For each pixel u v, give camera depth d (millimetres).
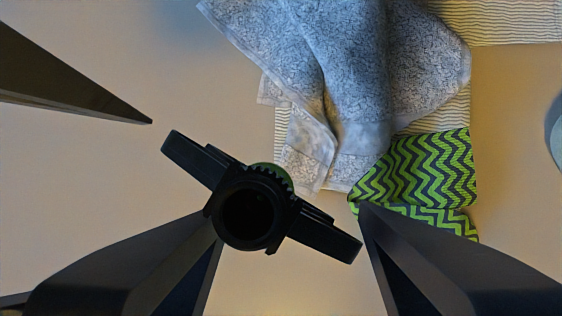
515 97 364
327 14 323
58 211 391
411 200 356
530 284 72
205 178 131
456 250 89
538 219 355
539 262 352
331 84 330
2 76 87
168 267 90
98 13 402
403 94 345
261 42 373
